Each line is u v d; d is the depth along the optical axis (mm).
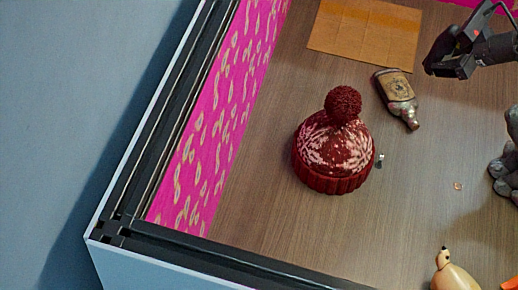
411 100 1556
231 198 1409
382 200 1420
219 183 1356
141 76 845
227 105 1237
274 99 1596
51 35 571
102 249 647
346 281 632
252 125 1541
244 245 1338
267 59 1630
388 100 1563
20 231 598
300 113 1570
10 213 571
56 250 693
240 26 1180
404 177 1461
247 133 1525
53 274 700
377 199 1421
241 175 1449
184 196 1051
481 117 1584
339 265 1317
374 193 1431
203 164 1143
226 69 1146
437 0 1857
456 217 1400
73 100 649
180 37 989
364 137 1378
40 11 542
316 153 1365
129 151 722
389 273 1310
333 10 1809
